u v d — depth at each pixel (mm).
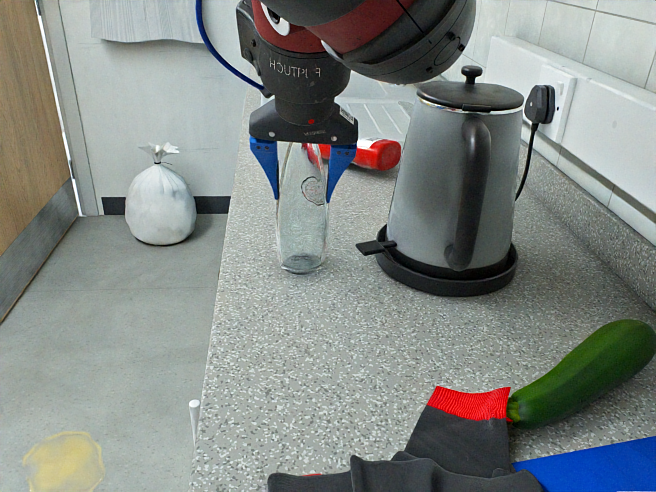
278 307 608
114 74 2465
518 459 439
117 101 2526
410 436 454
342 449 441
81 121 2551
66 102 2489
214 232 2672
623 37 687
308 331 573
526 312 617
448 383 512
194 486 406
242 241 736
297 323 584
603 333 508
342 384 506
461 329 585
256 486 408
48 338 1934
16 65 2120
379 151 915
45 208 2372
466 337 574
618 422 477
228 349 543
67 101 2488
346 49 270
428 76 322
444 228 614
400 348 554
